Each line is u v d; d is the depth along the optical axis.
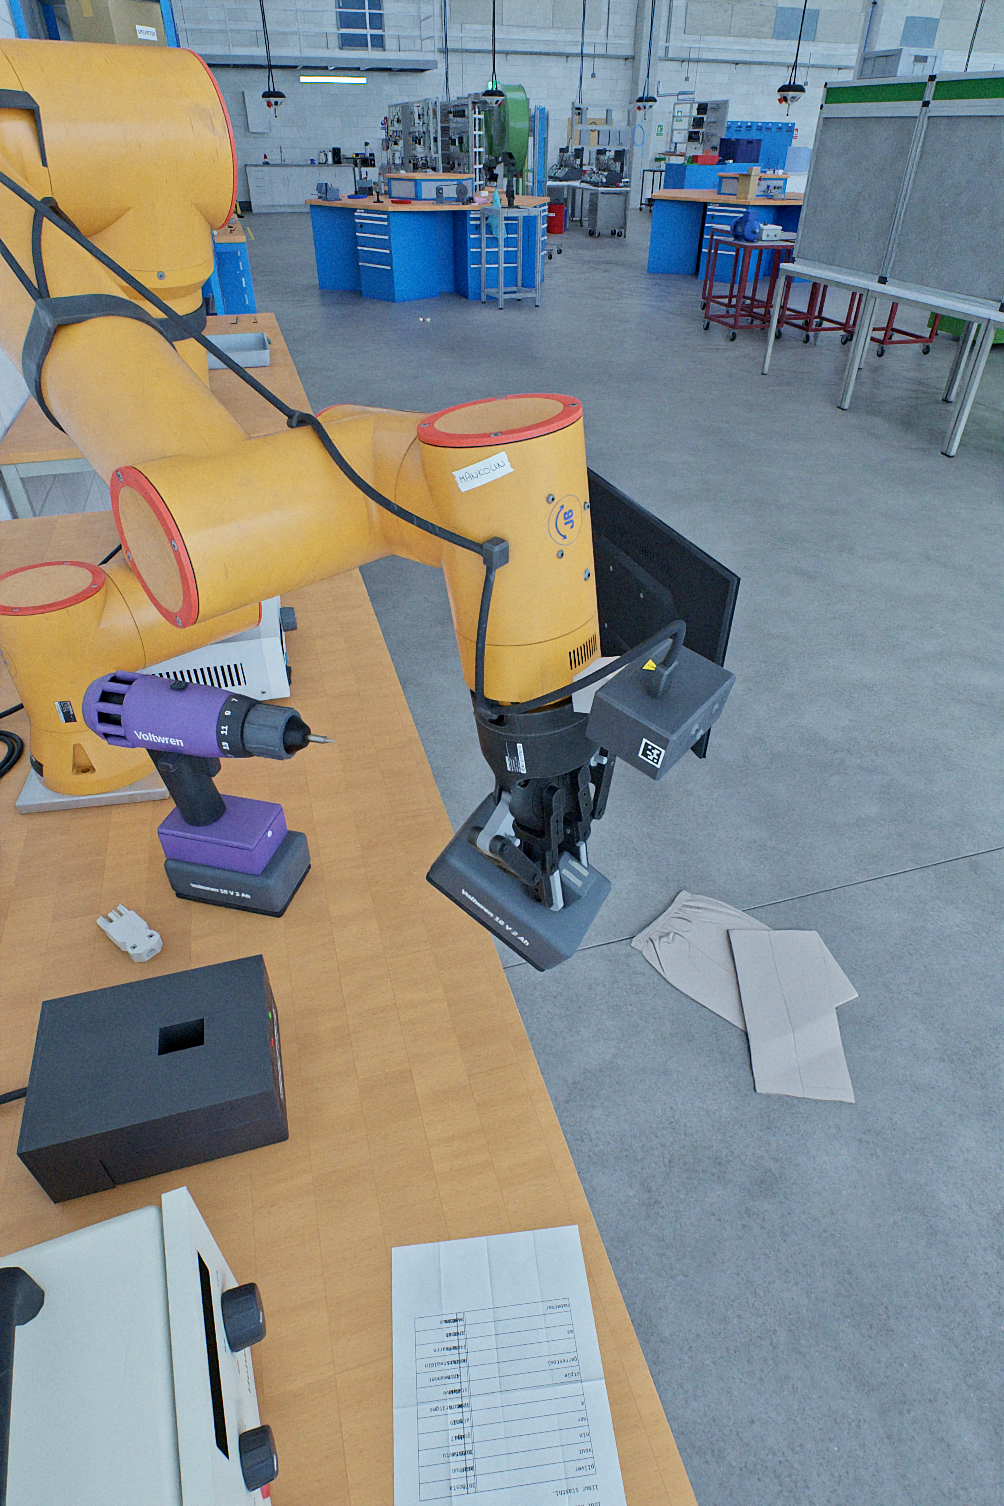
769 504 4.075
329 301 8.816
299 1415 0.466
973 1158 1.472
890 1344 1.242
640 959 1.825
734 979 1.777
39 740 0.858
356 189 18.831
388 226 8.343
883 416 5.399
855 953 1.843
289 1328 0.500
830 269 5.490
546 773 0.462
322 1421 0.464
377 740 0.985
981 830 2.174
